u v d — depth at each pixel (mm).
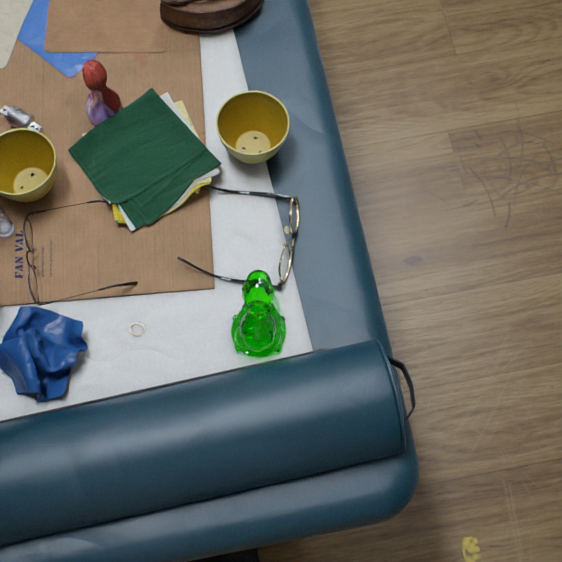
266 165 1399
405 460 1250
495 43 2315
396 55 2308
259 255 1348
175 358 1297
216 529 1222
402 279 2104
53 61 1460
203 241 1352
